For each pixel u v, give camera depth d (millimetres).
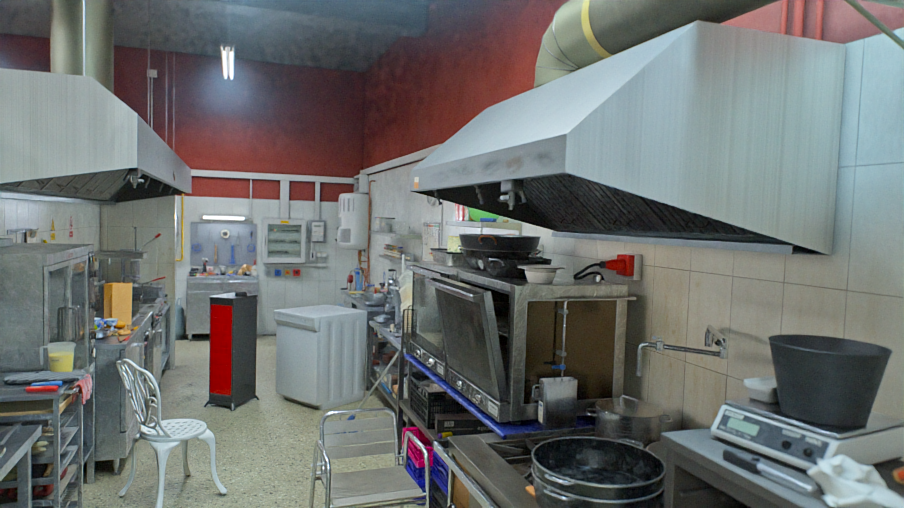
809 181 2055
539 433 2792
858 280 2022
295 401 6111
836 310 2094
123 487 4104
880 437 1551
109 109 3101
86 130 3075
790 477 1480
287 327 6029
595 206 2954
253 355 6058
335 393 5974
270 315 9524
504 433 2749
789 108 2007
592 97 1926
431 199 6331
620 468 2257
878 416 1637
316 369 5778
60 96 3030
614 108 1800
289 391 6038
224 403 5814
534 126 2136
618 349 2997
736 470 1512
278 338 6122
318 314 5906
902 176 1892
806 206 2058
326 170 9657
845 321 2063
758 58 1954
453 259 3841
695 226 2443
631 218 2774
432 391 4290
